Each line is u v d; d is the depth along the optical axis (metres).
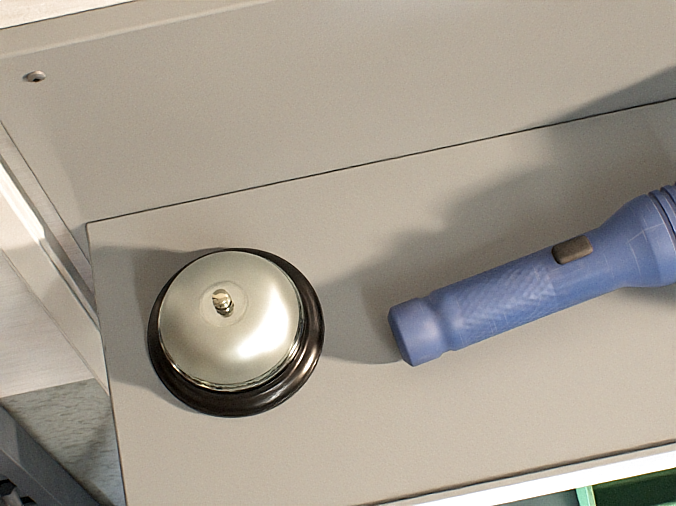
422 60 0.728
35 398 1.087
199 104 0.726
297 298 0.767
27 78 0.675
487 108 0.785
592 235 0.756
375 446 0.760
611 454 0.750
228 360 0.744
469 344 0.760
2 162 0.761
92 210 0.805
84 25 0.661
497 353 0.772
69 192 0.782
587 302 0.777
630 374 0.762
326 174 0.814
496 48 0.731
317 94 0.739
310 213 0.807
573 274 0.749
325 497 0.754
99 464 1.254
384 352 0.777
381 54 0.716
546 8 0.706
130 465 0.767
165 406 0.777
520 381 0.766
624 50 0.756
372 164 0.814
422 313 0.751
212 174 0.794
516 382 0.766
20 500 1.100
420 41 0.712
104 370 1.015
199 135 0.754
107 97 0.705
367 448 0.760
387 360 0.775
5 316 0.946
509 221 0.796
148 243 0.809
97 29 0.660
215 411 0.768
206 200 0.814
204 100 0.724
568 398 0.761
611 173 0.801
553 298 0.751
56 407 1.112
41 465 1.120
